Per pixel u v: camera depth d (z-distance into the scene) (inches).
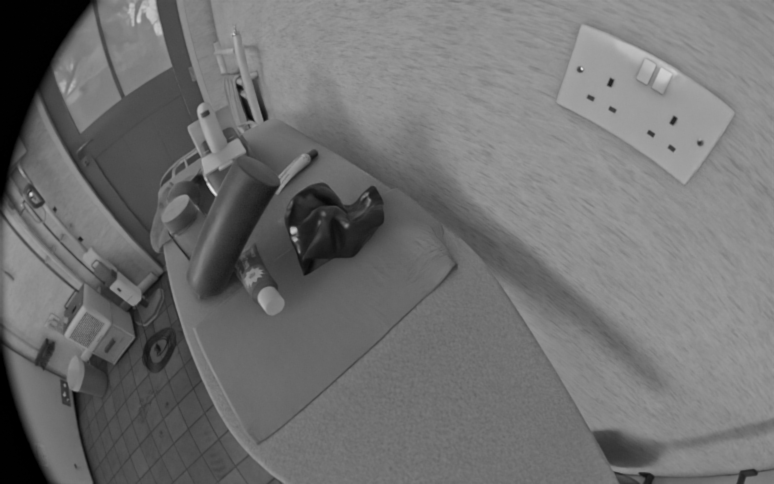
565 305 14.80
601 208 9.62
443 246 12.10
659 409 13.03
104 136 17.68
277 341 9.20
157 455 23.77
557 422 8.47
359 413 8.24
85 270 23.41
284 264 11.14
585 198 9.91
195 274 8.19
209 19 21.14
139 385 30.00
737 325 6.59
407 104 13.16
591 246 11.13
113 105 16.08
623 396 15.35
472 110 10.87
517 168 11.45
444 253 11.96
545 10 5.60
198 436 29.16
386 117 15.03
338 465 7.12
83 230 20.52
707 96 3.80
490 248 16.61
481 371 9.48
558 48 6.46
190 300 9.56
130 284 33.07
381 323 10.14
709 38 2.62
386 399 8.63
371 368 9.19
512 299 18.34
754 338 5.92
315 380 8.62
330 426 7.85
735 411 7.68
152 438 25.25
